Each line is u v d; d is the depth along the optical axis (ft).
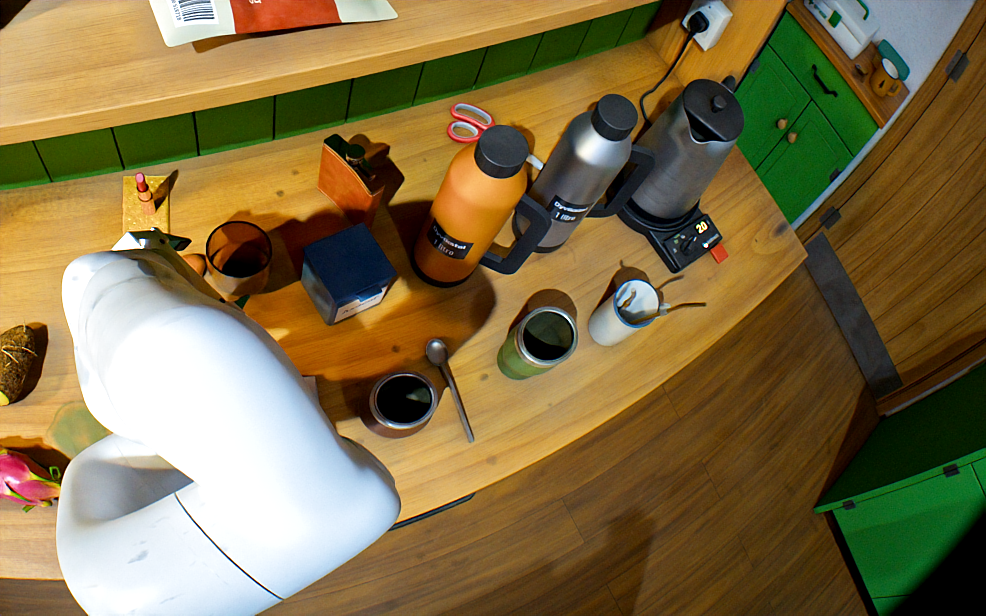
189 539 0.550
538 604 2.672
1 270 2.253
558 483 3.692
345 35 1.611
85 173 2.665
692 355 2.072
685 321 2.218
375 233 2.620
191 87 1.443
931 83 3.450
